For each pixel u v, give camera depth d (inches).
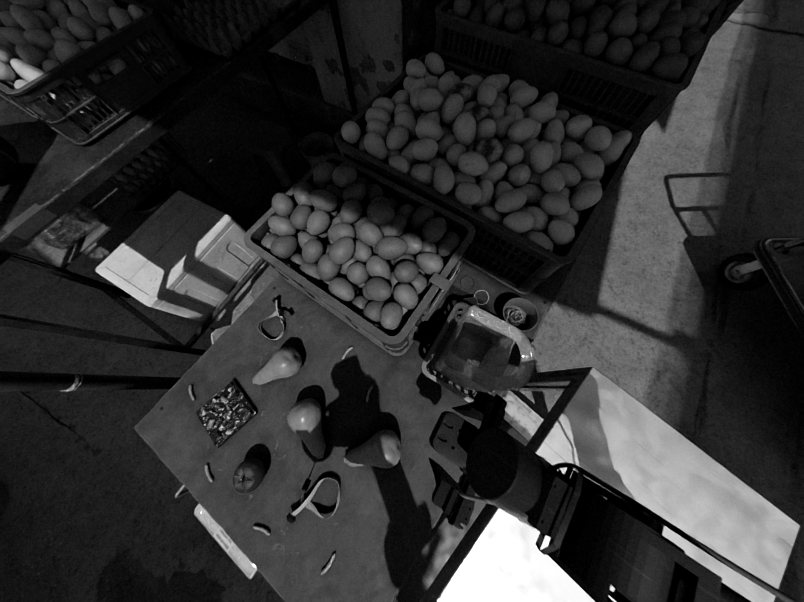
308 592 18.56
